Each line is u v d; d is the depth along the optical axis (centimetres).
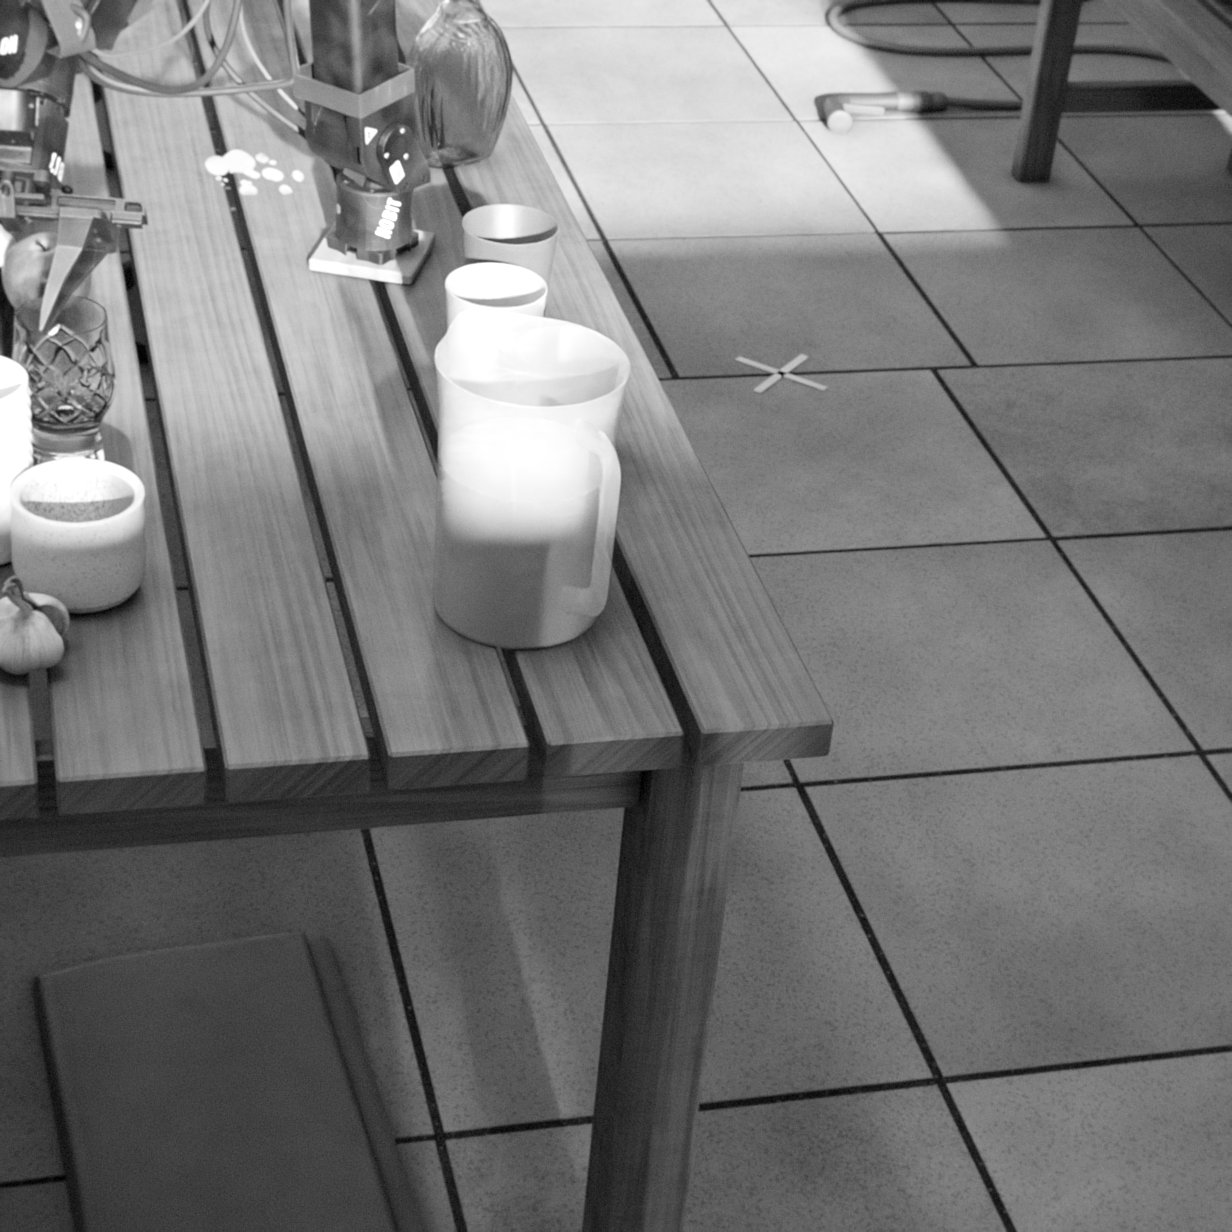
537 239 192.5
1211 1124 237.1
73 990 236.9
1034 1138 233.7
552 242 188.1
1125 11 381.0
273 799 158.1
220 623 160.8
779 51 461.8
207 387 186.3
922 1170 229.1
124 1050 230.0
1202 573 320.4
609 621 164.7
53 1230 214.7
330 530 171.4
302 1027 234.2
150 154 220.1
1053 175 424.1
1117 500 334.0
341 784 151.1
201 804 149.5
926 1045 243.2
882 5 486.9
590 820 267.7
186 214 210.6
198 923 248.9
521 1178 224.2
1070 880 266.0
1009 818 274.1
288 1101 226.0
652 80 444.7
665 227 393.8
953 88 453.6
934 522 325.4
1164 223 411.1
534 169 224.2
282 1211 215.2
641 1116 178.3
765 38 466.8
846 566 314.7
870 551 318.2
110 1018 233.4
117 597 160.0
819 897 260.2
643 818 164.9
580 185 404.5
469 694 156.6
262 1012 235.4
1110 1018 248.4
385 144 195.7
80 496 163.4
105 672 155.3
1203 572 320.6
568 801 163.7
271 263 204.3
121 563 158.8
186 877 254.6
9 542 163.4
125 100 229.5
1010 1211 225.7
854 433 343.5
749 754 157.3
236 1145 221.1
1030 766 282.8
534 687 157.8
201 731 155.8
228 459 177.9
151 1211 214.3
